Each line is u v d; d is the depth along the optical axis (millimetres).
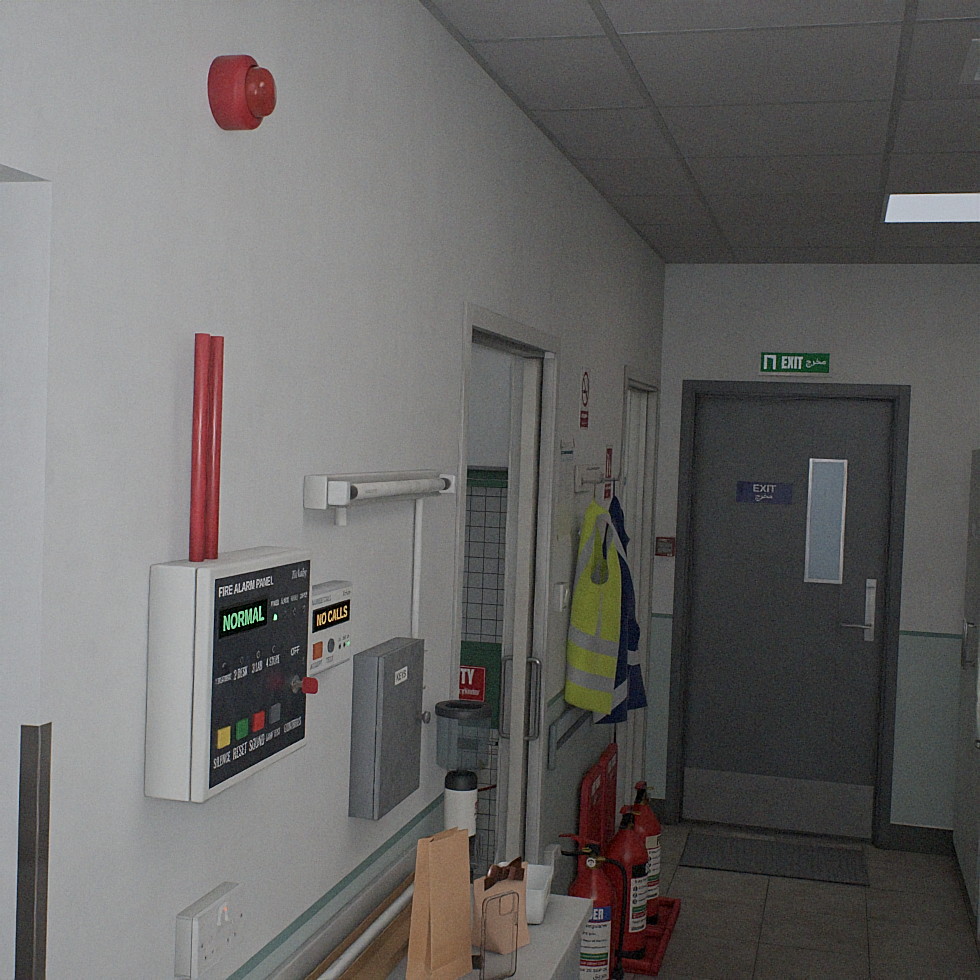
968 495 5906
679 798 6324
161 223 1657
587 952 4184
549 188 3774
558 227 3913
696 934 4899
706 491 6283
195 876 1827
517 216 3426
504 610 3993
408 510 2663
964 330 5893
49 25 1409
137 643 1646
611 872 4598
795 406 6166
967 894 5454
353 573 2374
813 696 6177
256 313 1936
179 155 1694
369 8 2326
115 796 1611
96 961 1585
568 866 4522
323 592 2133
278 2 1961
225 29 1801
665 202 4665
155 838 1712
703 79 3077
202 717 1650
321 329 2178
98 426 1537
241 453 1908
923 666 5974
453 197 2868
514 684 3936
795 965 4640
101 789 1579
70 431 1482
